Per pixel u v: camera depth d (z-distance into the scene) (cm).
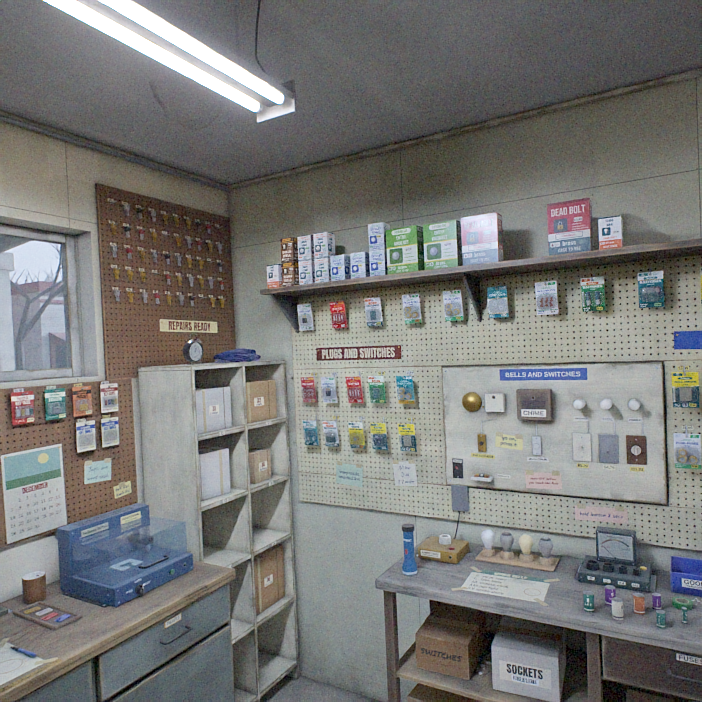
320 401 295.3
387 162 272.0
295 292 279.2
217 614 224.2
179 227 289.8
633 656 175.9
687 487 211.8
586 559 221.8
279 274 277.4
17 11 155.0
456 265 231.3
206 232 306.6
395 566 233.2
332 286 259.6
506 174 243.3
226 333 317.9
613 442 222.0
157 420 258.9
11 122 214.0
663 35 182.0
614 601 181.6
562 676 208.3
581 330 228.7
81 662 172.3
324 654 302.1
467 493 254.7
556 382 232.7
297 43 177.3
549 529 238.1
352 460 286.6
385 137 260.3
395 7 160.7
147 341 270.2
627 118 218.8
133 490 260.8
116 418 251.6
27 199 223.7
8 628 189.4
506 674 206.2
